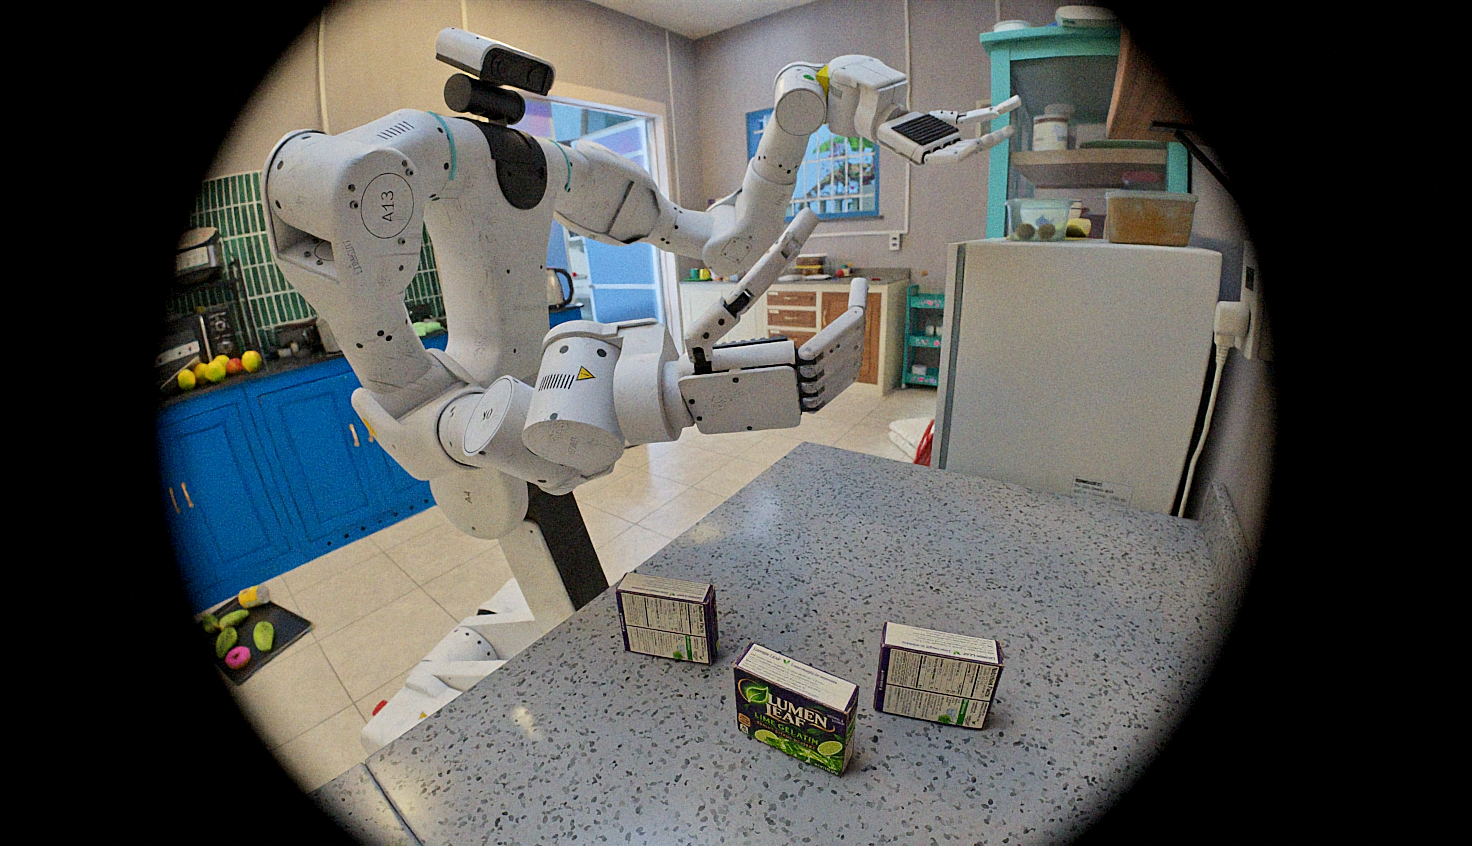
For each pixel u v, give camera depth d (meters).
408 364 0.562
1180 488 0.729
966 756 0.323
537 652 0.450
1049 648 0.406
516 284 0.648
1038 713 0.347
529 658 0.443
